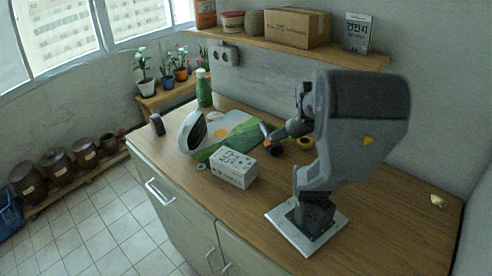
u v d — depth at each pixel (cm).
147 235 148.9
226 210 60.3
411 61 51.7
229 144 81.1
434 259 43.3
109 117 213.0
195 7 79.0
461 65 43.0
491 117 41.8
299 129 56.8
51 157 163.5
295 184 45.0
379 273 43.6
